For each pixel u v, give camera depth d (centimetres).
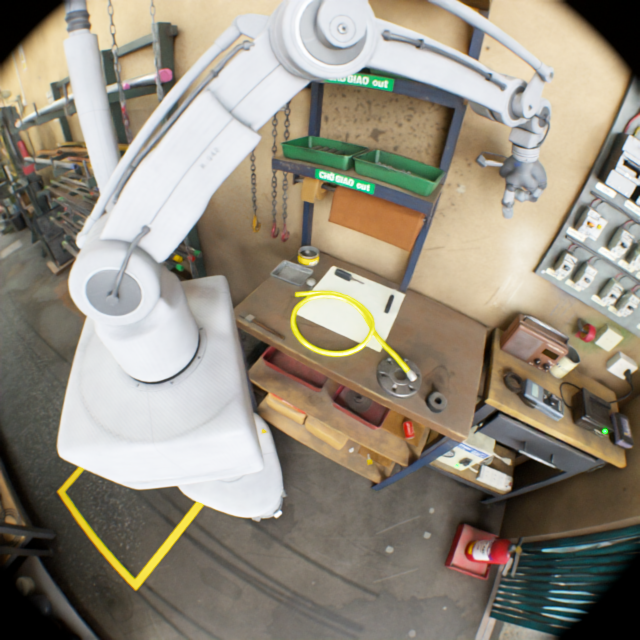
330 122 70.6
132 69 84.9
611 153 34.0
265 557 94.5
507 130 48.1
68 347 156.4
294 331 74.6
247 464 48.1
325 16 15.1
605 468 61.0
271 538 101.0
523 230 61.0
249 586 84.3
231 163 25.1
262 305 81.9
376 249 92.4
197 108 19.7
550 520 73.6
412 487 120.6
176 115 22.4
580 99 33.2
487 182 59.3
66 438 29.8
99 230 26.0
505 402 63.7
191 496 90.2
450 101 36.5
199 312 49.8
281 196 98.1
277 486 97.3
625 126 29.1
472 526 99.9
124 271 25.0
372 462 117.2
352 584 87.8
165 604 71.8
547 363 68.1
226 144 23.4
